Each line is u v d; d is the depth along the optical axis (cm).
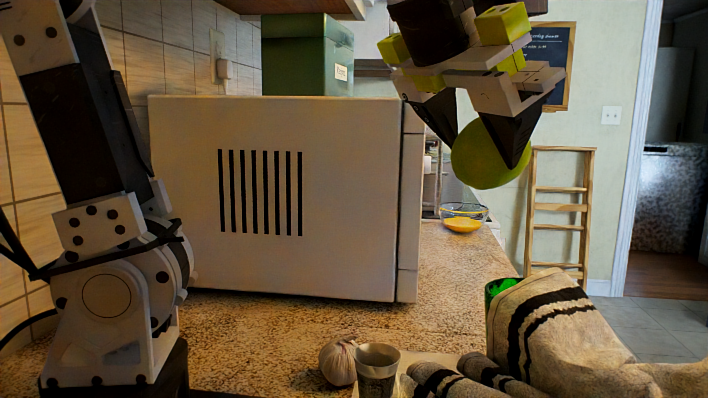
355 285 62.3
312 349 52.0
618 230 292.3
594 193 291.2
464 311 62.8
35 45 27.5
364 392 38.1
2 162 47.5
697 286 321.6
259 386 44.8
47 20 27.3
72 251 29.5
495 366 40.2
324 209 60.8
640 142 280.5
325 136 58.9
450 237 100.4
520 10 29.5
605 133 283.4
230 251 63.9
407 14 32.3
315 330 56.6
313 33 63.7
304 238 62.0
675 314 274.9
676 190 378.7
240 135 60.5
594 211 293.4
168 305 31.7
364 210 60.1
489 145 37.5
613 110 279.8
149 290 31.3
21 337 50.8
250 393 43.6
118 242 29.7
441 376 40.5
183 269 34.0
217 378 45.9
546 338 36.8
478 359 40.8
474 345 53.6
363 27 181.1
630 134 281.3
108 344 31.0
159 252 31.3
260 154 60.6
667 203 382.2
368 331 56.6
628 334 248.7
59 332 30.4
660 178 380.2
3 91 47.2
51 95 27.7
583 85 279.9
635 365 37.9
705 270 356.2
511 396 37.2
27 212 50.9
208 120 60.7
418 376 42.2
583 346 38.0
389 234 60.3
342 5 98.2
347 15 106.4
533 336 37.5
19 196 49.8
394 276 61.4
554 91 282.1
